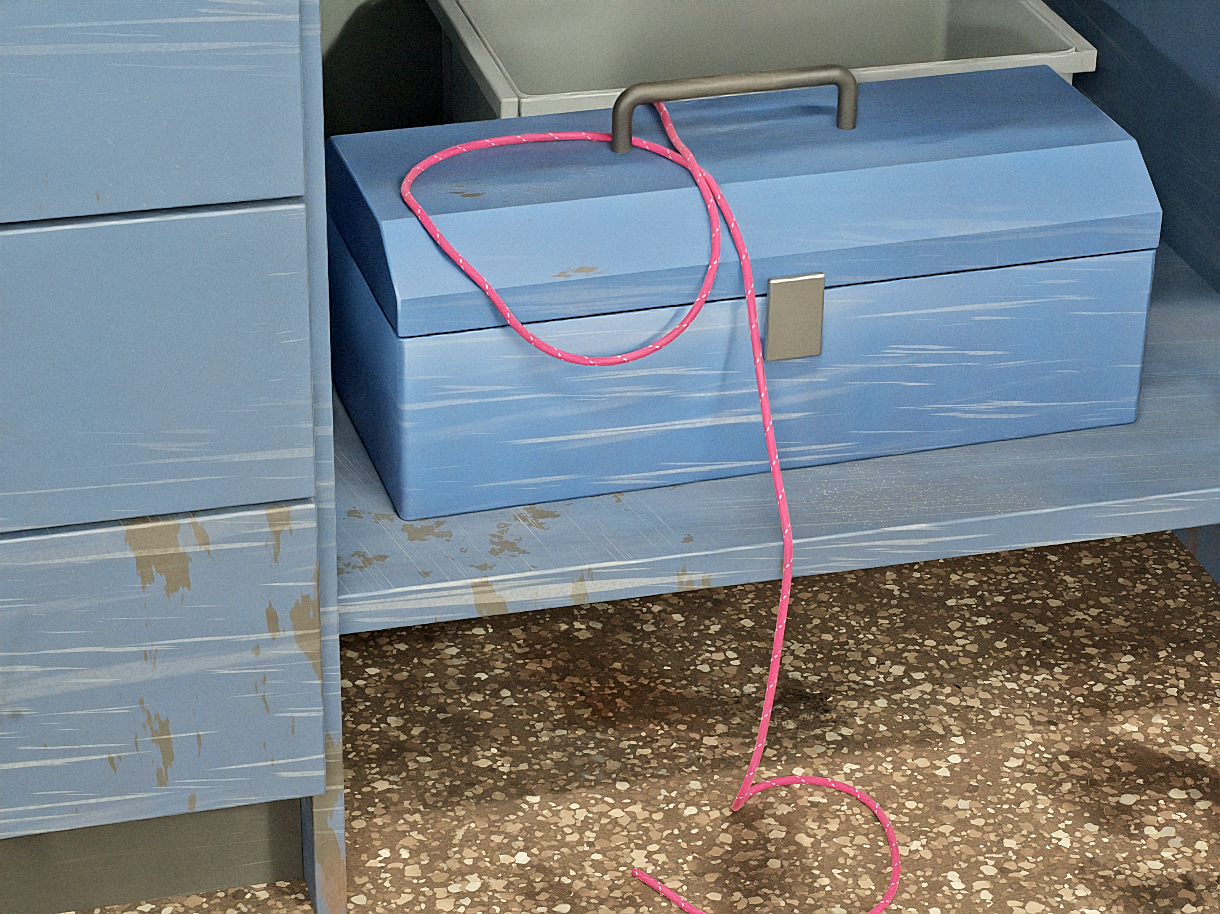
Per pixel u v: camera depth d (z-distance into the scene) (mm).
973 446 1812
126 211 1461
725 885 1749
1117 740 1888
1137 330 1808
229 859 1728
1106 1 2127
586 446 1731
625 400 1724
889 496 1756
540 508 1737
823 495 1756
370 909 1723
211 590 1572
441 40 2190
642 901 1734
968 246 1745
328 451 1575
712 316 1715
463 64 2038
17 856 1689
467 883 1746
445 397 1688
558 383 1706
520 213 1692
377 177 1726
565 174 1734
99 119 1435
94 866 1706
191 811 1633
